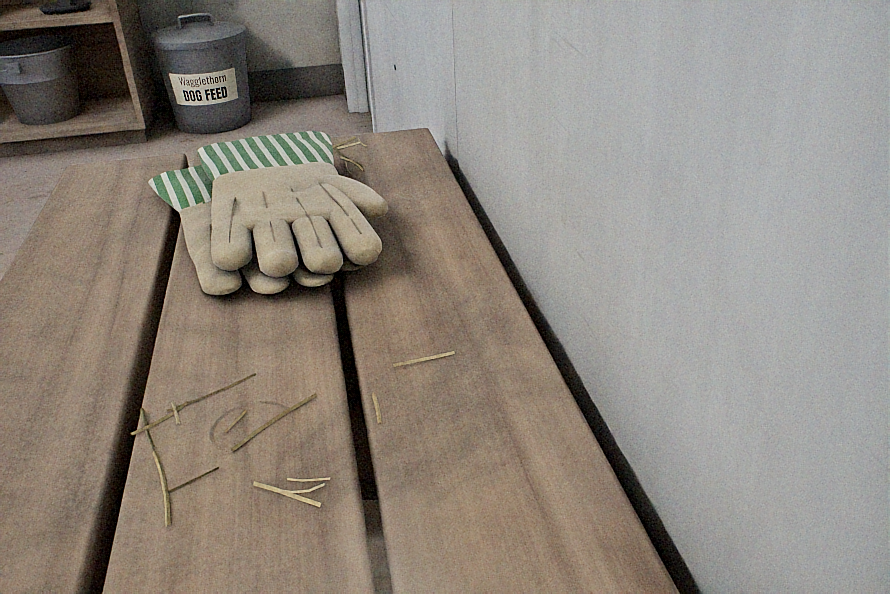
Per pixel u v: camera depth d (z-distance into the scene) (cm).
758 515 29.5
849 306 22.8
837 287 23.2
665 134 32.9
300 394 46.0
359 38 242.0
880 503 22.6
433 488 39.1
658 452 38.3
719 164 28.9
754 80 26.0
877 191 21.0
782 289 26.0
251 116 254.8
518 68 53.5
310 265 54.4
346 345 91.5
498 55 58.4
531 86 51.1
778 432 27.4
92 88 253.6
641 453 40.5
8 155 232.4
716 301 30.5
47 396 46.9
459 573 34.7
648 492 40.3
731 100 27.5
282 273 54.1
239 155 70.4
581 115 42.6
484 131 66.3
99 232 65.9
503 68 57.4
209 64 230.9
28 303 56.4
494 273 57.1
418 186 71.2
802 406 25.8
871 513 23.0
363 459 99.9
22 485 40.6
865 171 21.3
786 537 27.8
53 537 37.5
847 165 22.0
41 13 224.0
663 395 36.8
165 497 39.1
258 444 42.5
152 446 42.7
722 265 29.7
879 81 20.4
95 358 50.1
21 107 231.0
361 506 38.6
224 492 39.5
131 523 38.0
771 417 27.7
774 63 24.8
